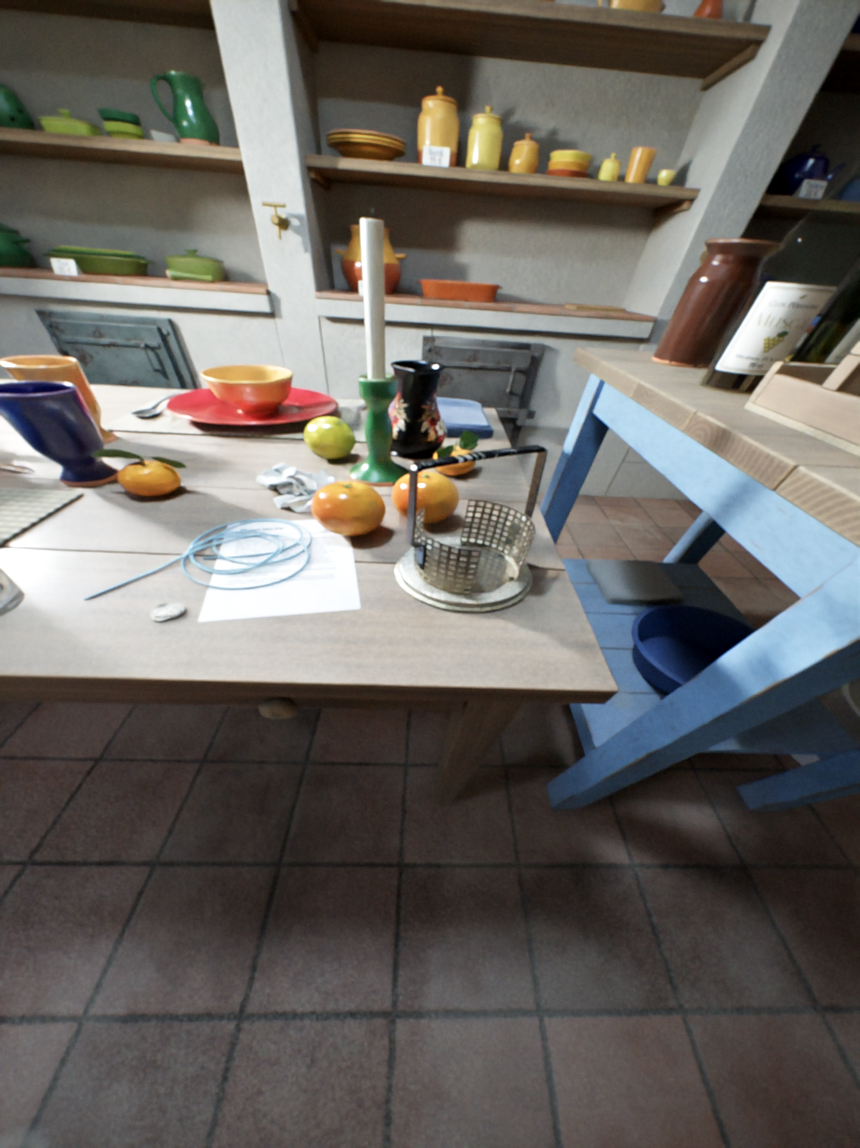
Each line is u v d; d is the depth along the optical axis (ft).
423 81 4.094
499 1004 2.042
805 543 1.145
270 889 2.358
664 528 6.178
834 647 1.011
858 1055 1.976
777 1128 1.788
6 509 1.412
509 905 2.365
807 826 2.818
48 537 1.318
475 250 5.165
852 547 1.021
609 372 2.093
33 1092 1.748
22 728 3.046
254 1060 1.853
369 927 2.249
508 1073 1.867
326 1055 1.877
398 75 4.065
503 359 5.065
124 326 4.776
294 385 5.461
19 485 1.585
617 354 2.409
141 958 2.097
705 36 3.388
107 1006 1.958
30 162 4.550
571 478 3.070
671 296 4.646
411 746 3.116
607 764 2.086
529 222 4.950
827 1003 2.116
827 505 0.935
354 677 0.944
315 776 2.891
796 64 3.350
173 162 4.258
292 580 1.215
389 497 1.692
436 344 4.985
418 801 2.797
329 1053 1.882
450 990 2.071
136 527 1.396
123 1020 1.925
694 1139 1.752
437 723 3.287
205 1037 1.899
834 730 2.442
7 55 3.971
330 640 1.032
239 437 2.147
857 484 0.930
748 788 2.902
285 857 2.489
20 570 1.178
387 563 1.326
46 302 4.712
